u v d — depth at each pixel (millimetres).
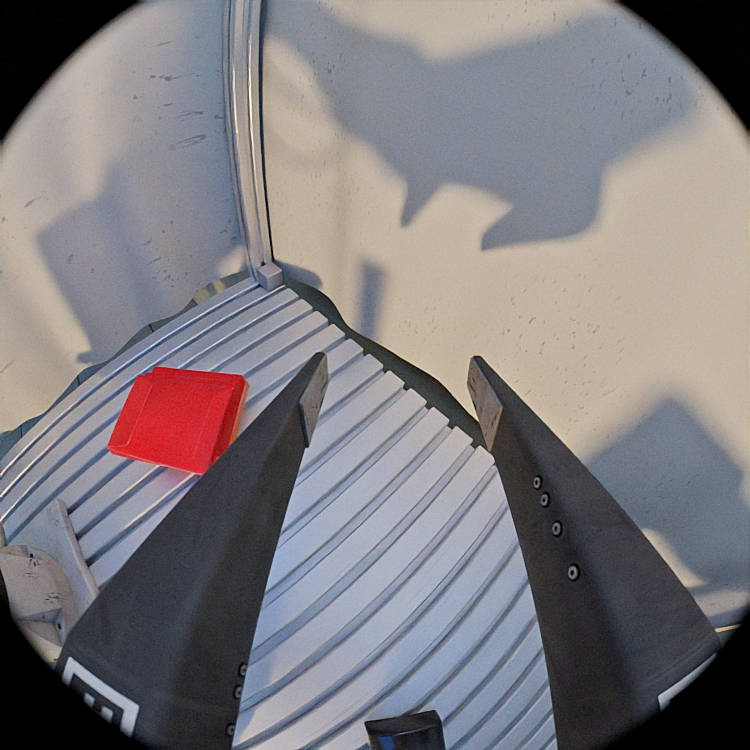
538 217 168
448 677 176
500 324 241
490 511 266
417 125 173
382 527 250
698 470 137
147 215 258
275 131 260
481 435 396
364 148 212
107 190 202
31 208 133
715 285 92
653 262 121
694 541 156
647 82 63
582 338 187
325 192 297
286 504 75
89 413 269
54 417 250
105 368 306
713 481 129
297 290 540
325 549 243
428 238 238
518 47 97
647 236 118
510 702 147
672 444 151
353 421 310
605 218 134
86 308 253
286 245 387
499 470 86
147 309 341
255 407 306
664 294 123
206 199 321
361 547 238
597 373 185
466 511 270
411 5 101
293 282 534
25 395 215
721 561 124
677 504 164
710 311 101
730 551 115
